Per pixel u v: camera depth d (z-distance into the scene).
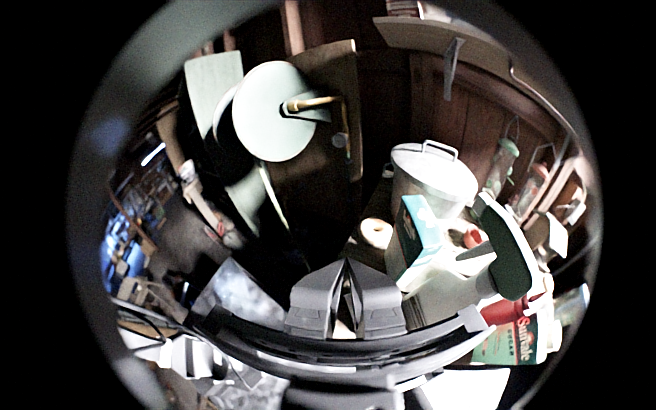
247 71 0.489
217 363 0.101
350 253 0.345
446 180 0.213
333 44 0.239
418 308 0.161
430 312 0.130
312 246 1.270
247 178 0.851
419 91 0.282
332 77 0.361
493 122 0.201
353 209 0.825
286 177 0.924
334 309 0.090
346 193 0.767
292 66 0.255
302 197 0.991
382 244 0.345
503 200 0.340
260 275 1.143
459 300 0.088
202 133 0.444
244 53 0.362
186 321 0.196
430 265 0.288
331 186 0.786
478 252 0.081
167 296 0.767
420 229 0.159
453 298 0.099
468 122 0.287
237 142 0.388
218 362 0.104
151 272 0.948
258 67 0.180
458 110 0.284
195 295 0.492
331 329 0.072
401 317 0.051
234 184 0.772
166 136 0.832
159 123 0.599
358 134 0.508
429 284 0.145
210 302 0.272
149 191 2.251
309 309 0.062
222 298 0.289
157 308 0.556
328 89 0.408
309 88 0.361
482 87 0.132
